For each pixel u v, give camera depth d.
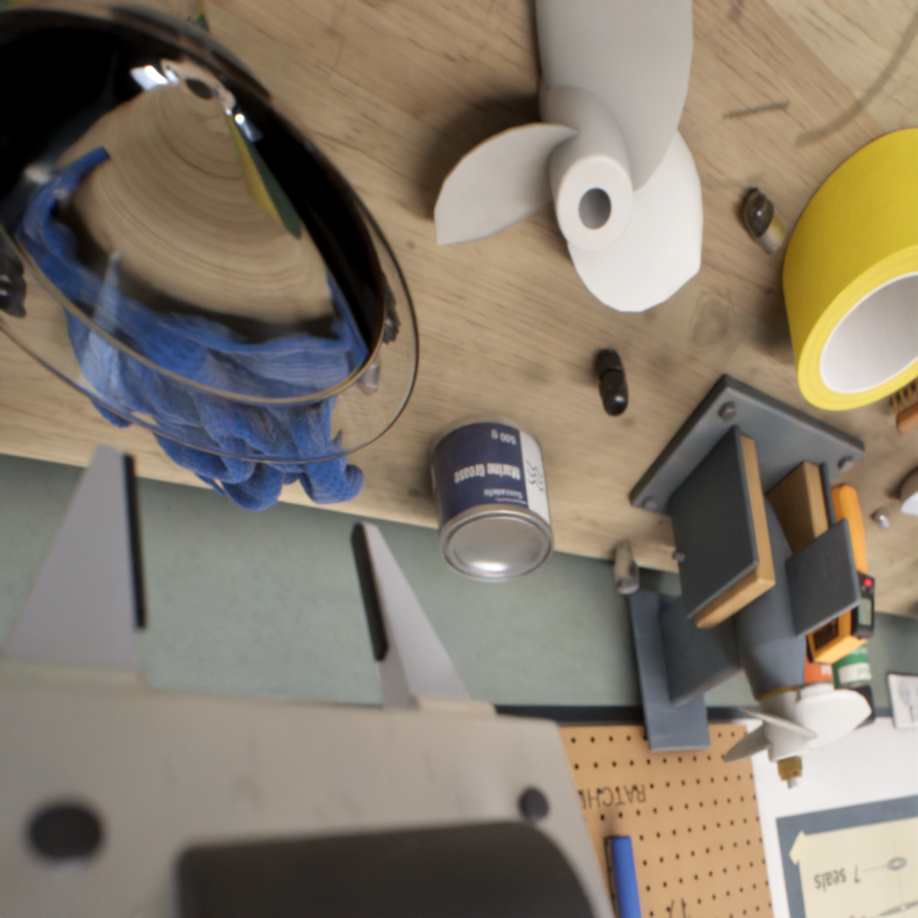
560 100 0.240
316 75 0.235
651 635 0.659
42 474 0.398
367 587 0.127
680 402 0.450
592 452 0.487
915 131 0.293
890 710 1.014
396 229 0.296
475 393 0.406
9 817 0.053
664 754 0.670
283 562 0.482
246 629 0.460
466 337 0.363
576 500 0.547
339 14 0.219
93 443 0.383
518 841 0.074
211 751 0.067
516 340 0.372
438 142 0.265
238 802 0.067
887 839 0.957
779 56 0.257
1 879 0.051
